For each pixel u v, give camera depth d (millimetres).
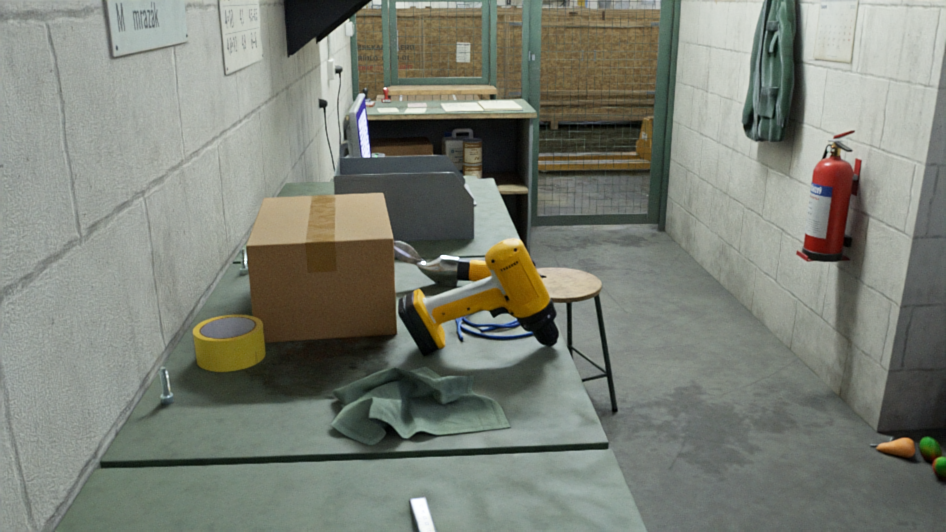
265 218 1316
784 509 2444
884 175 2785
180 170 1301
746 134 3729
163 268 1201
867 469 2646
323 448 942
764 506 2460
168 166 1237
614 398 3024
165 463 918
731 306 4065
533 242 5127
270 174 2109
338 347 1214
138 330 1085
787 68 3307
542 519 813
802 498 2497
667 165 5206
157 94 1189
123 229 1039
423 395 1038
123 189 1042
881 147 2798
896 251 2726
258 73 1973
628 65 9291
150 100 1157
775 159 3657
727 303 4105
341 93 4195
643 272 4569
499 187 4478
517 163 4849
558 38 9130
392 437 966
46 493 798
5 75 737
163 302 1197
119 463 913
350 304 1230
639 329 3788
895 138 2711
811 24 3270
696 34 4637
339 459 933
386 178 1690
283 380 1109
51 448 813
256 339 1149
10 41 747
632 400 3122
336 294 1221
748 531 2344
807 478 2602
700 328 3797
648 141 7224
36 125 799
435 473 892
